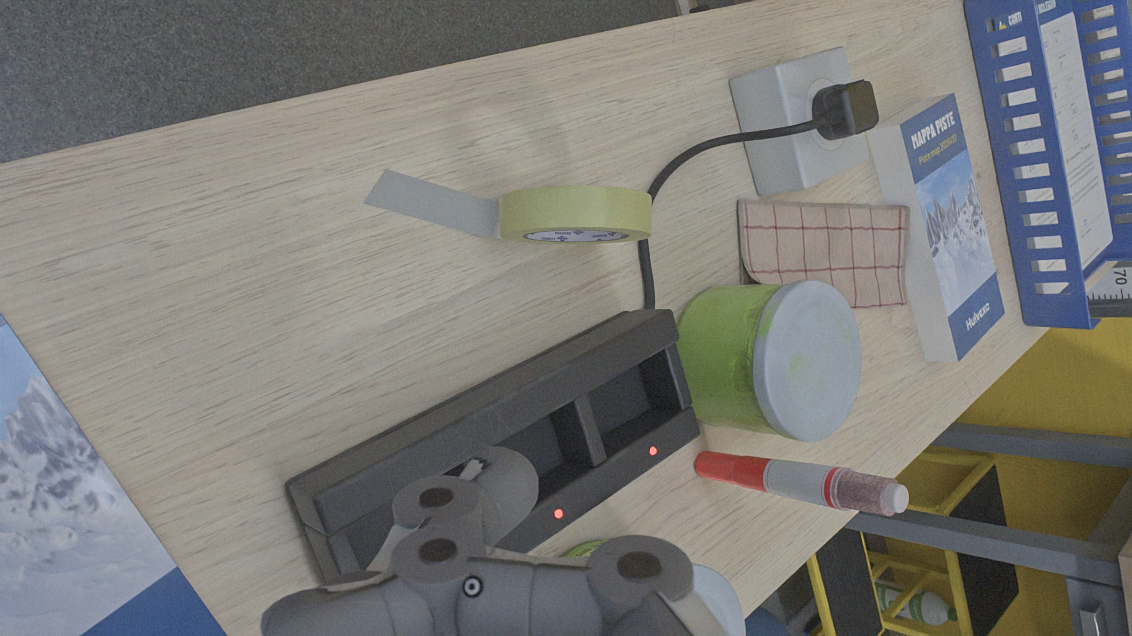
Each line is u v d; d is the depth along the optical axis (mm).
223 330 342
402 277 394
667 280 505
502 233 398
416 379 398
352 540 363
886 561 2080
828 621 1725
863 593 1800
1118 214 930
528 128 442
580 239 437
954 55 740
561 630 125
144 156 324
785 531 573
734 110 547
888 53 669
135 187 322
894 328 666
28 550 295
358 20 1312
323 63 1275
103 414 314
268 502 352
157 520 325
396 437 363
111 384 316
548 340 448
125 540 316
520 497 177
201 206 338
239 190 347
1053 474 1715
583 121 466
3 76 1012
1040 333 843
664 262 504
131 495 319
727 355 466
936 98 679
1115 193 925
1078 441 1581
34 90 1033
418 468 348
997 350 781
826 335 477
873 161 651
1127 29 859
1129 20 856
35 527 297
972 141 757
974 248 692
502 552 136
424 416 383
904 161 632
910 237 656
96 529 309
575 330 459
